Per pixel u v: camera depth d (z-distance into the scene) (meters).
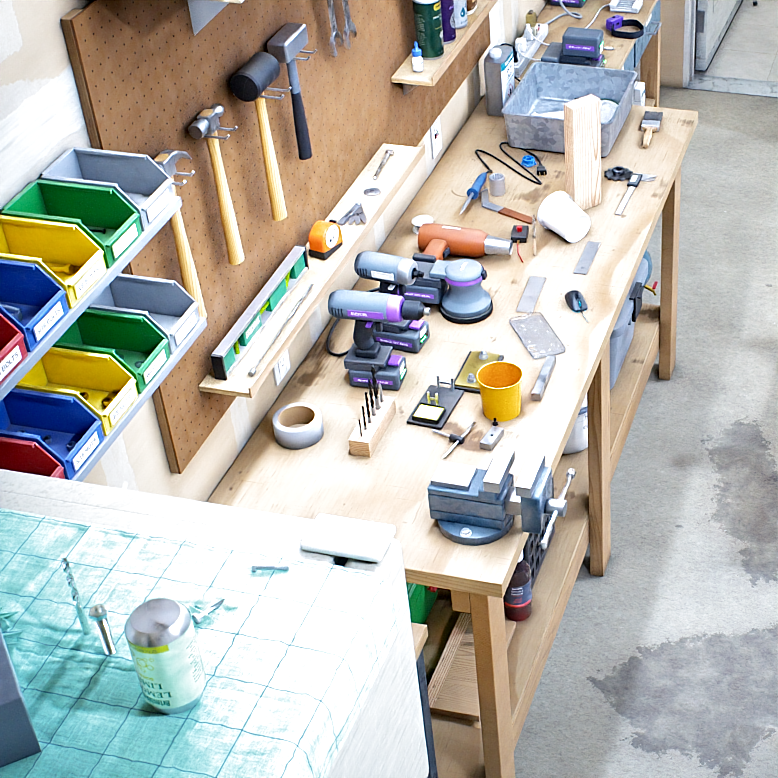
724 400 4.639
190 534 1.785
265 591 1.705
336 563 1.768
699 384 4.707
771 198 5.649
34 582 1.720
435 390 3.190
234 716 1.557
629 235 3.714
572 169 3.723
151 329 2.321
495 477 2.740
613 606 3.926
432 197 3.875
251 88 2.694
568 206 3.658
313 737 1.560
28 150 2.181
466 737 3.291
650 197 3.866
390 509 2.895
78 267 2.132
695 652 3.792
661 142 4.110
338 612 1.683
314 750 1.561
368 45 3.368
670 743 3.558
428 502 2.817
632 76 4.227
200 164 2.662
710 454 4.428
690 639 3.829
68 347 2.251
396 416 3.131
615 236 3.710
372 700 1.757
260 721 1.556
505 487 2.793
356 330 3.142
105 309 2.332
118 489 1.853
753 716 3.623
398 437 3.075
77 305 2.060
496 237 3.601
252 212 2.898
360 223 3.245
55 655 1.629
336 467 2.999
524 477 2.739
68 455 2.097
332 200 3.286
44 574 1.731
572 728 3.597
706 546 4.108
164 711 1.558
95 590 1.709
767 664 3.758
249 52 2.790
